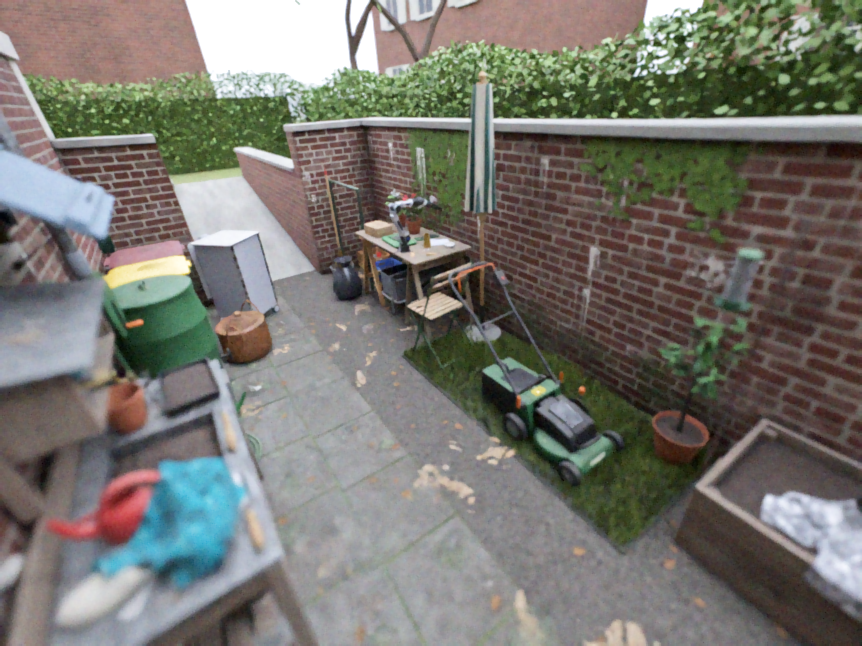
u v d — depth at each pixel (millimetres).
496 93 4330
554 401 2440
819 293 1726
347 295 4346
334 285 4331
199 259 3708
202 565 1036
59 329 1203
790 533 1585
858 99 2250
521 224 3056
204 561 1037
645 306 2408
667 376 2434
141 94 7432
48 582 1040
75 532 1096
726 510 1637
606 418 2598
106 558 1025
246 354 3347
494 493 2185
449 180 3617
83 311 1319
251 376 3249
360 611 1714
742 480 1810
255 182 6795
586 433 2284
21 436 1056
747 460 1906
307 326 3942
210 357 2655
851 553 1530
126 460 1488
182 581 1040
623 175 2254
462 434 2583
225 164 8617
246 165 6975
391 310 4150
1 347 1097
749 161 1776
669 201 2101
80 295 1431
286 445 2573
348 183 4839
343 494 2230
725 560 1720
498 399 2659
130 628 967
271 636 1468
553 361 3096
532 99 3868
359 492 2232
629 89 3186
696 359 2043
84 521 1105
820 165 1602
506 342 3474
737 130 1746
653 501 2050
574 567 1829
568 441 2224
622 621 1644
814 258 1704
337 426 2697
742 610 1669
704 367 1922
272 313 4221
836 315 1706
